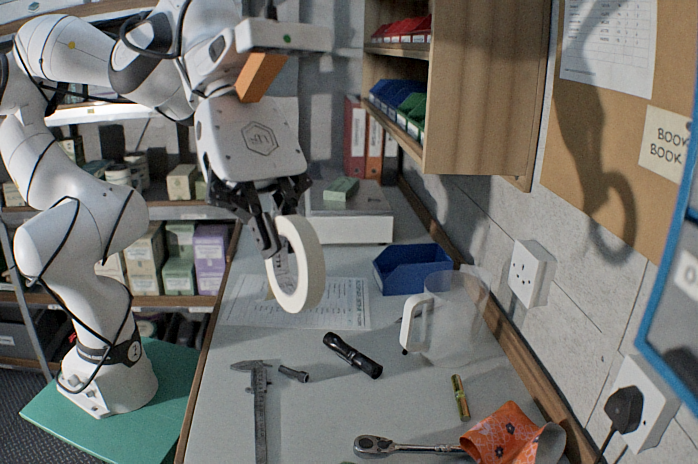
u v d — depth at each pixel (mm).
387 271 1082
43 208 680
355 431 632
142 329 1844
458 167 716
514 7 620
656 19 384
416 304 717
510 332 786
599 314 555
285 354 794
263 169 439
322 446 603
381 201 1249
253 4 1656
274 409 667
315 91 1846
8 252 1489
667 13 364
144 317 1929
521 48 647
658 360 242
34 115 678
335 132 1925
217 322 874
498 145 708
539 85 674
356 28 1758
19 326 1699
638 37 423
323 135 1925
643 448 399
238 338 830
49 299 1596
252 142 443
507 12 623
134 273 1628
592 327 565
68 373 752
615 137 496
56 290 621
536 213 732
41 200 658
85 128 1779
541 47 649
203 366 749
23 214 1432
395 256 1069
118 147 1835
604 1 474
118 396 732
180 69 456
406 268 972
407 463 578
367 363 742
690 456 343
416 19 919
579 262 606
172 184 1513
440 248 1055
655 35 393
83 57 576
